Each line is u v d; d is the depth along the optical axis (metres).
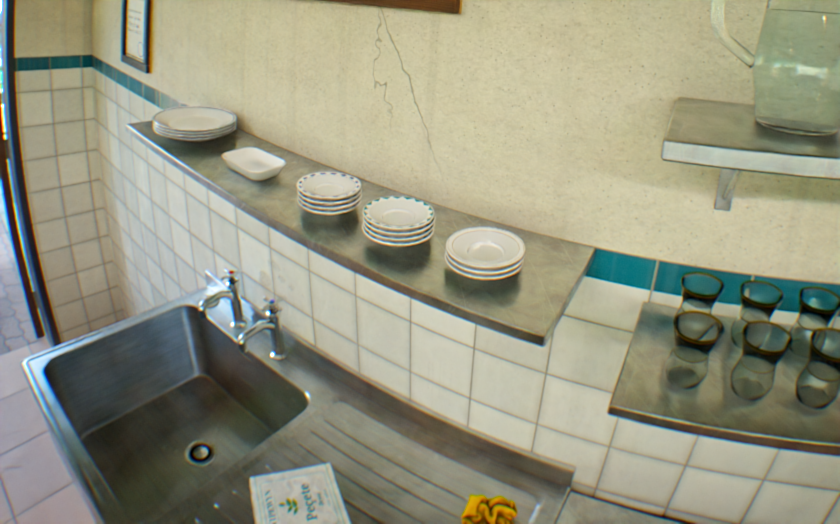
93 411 0.710
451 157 0.784
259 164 0.851
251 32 1.040
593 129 0.677
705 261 0.589
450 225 0.716
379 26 0.859
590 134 0.679
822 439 0.303
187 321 1.033
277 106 0.992
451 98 0.786
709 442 0.547
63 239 1.427
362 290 0.876
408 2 0.804
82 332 1.416
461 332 0.767
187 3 1.192
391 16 0.847
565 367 0.674
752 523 0.483
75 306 1.415
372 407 0.827
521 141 0.727
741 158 0.375
